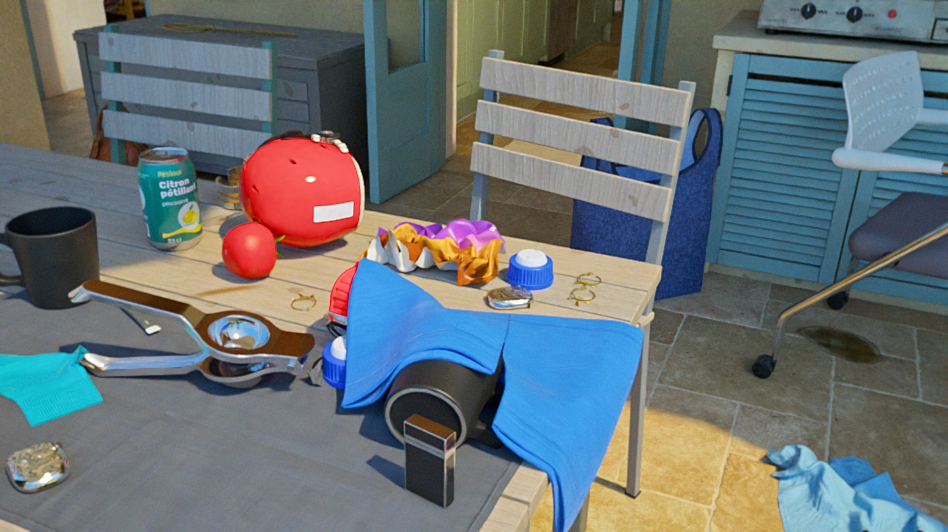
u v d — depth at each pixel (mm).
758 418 1987
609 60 5878
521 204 3252
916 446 1902
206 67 1648
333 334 804
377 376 686
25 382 731
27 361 765
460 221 999
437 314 685
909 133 2298
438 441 578
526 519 612
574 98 1466
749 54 2383
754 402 2048
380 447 665
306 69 2995
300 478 628
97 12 4798
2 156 1314
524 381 737
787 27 2362
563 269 980
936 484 1782
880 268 1869
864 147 1980
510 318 857
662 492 1740
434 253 947
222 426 686
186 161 972
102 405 707
